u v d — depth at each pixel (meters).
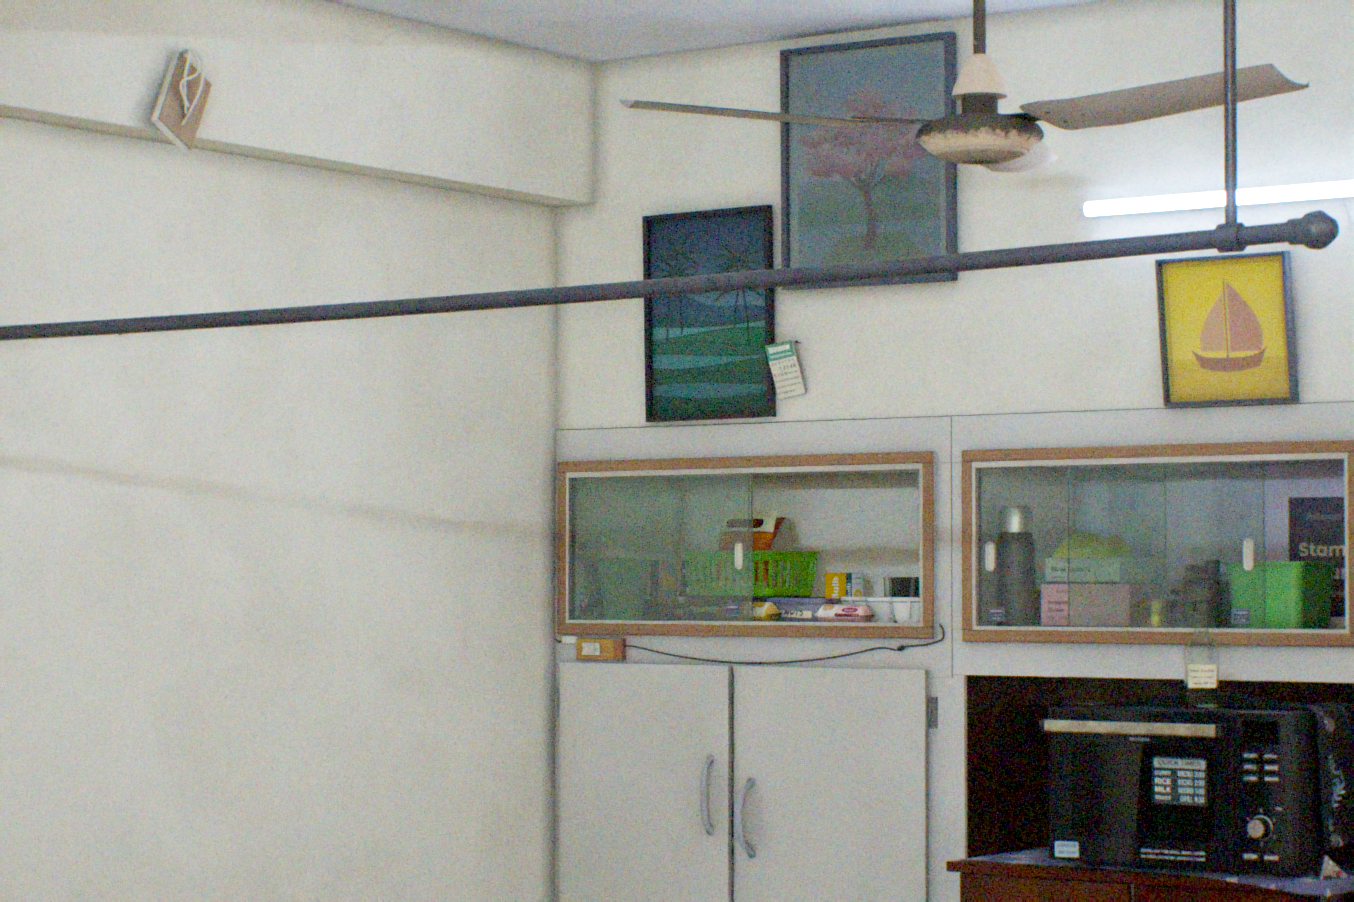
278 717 6.321
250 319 3.605
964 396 6.474
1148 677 6.194
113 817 5.938
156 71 5.927
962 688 6.443
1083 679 6.773
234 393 6.239
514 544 6.965
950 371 6.496
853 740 6.574
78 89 5.760
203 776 6.140
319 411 6.445
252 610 6.266
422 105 6.569
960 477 6.464
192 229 6.152
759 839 6.705
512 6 6.379
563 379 7.096
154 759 6.031
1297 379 6.036
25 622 5.767
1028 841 6.648
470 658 6.828
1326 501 6.335
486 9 6.413
